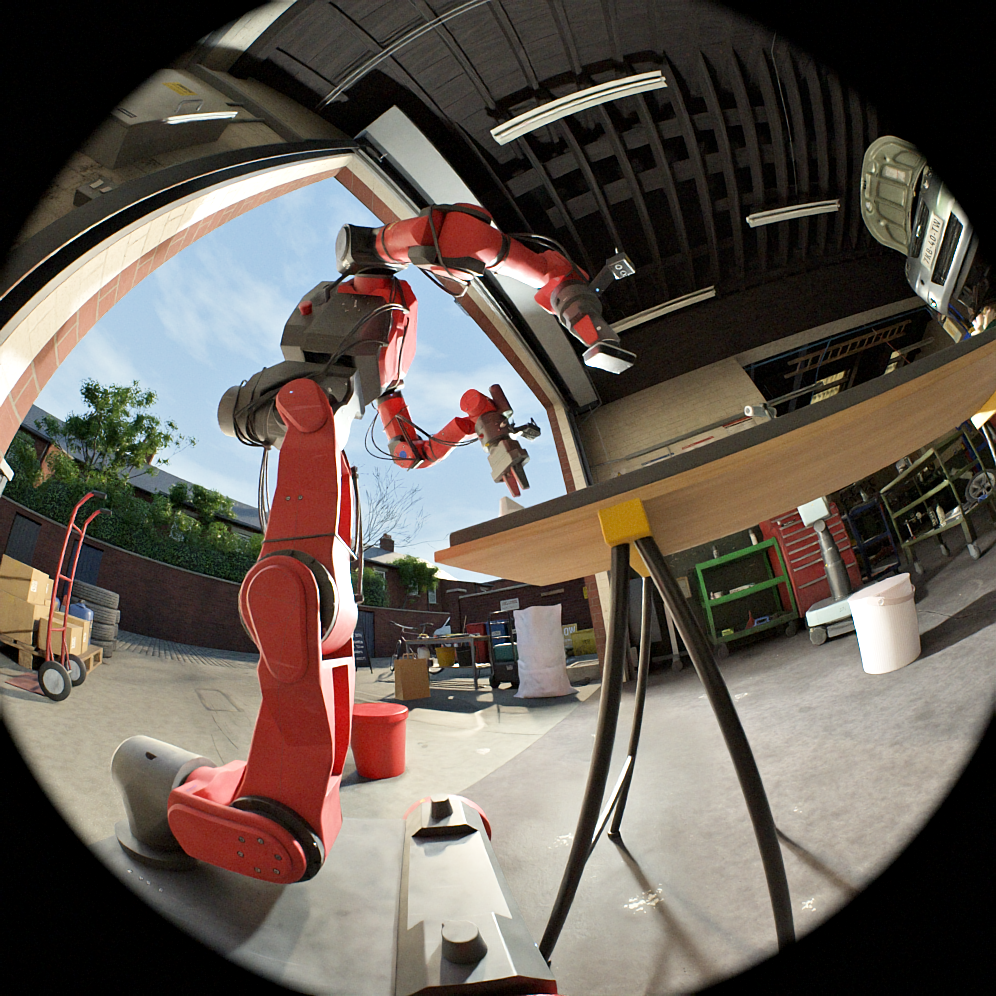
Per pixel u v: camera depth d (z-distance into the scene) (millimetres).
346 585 408
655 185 1790
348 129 1009
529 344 2870
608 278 476
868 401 180
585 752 951
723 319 2838
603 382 3722
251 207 623
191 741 623
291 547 359
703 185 1592
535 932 141
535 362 2834
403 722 967
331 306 535
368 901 135
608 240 2816
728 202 1753
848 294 1875
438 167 1228
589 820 195
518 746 1140
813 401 4276
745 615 2186
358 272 531
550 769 846
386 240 428
